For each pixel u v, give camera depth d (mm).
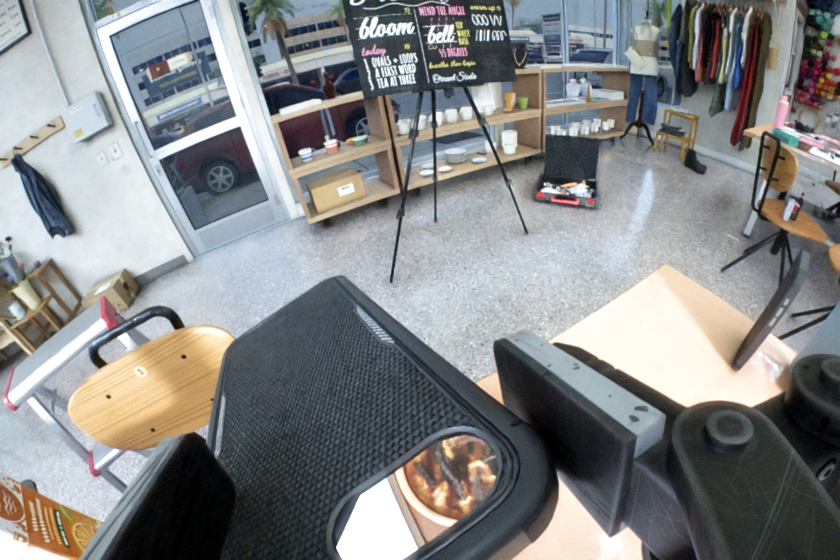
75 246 1856
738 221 1647
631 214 1909
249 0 1629
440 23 1144
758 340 221
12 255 1482
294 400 83
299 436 69
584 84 2847
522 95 2624
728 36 1606
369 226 2308
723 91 2106
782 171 829
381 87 1205
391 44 1133
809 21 1208
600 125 3202
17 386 396
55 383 1461
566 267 1593
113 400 414
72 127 1384
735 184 2092
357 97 1919
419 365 73
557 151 2223
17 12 760
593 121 3539
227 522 50
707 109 2438
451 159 2733
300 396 83
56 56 1114
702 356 287
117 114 1579
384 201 2503
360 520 232
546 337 1266
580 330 361
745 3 1422
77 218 1770
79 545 126
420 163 2901
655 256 1530
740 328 297
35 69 1067
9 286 1541
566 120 3365
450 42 1196
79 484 896
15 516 91
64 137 1437
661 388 275
